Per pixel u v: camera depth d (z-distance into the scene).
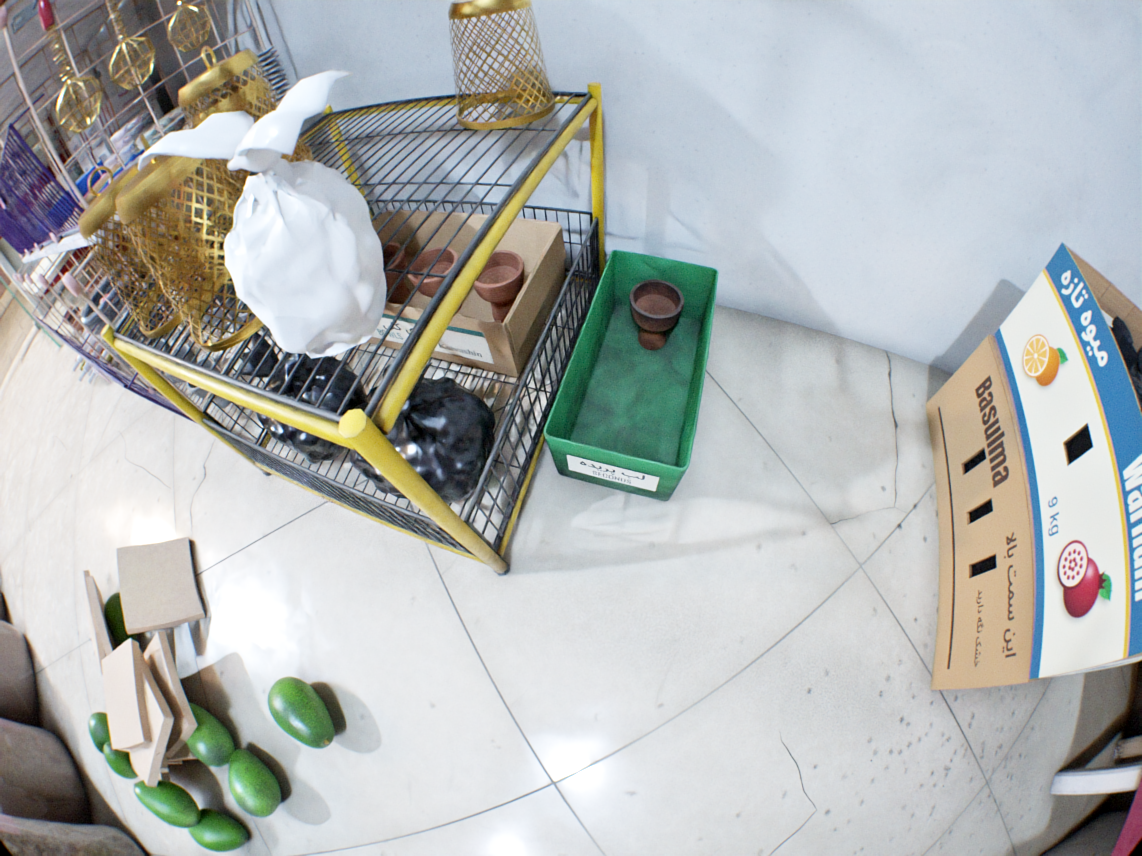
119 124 0.378
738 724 0.371
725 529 0.487
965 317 0.477
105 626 0.334
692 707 0.387
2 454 0.648
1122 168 0.140
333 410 0.459
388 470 0.214
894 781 0.292
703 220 0.543
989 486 0.359
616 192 0.549
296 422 0.207
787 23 0.285
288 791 0.326
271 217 0.150
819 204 0.455
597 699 0.401
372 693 0.406
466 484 0.427
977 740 0.282
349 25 0.381
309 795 0.328
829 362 0.597
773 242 0.531
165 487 0.554
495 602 0.462
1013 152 0.256
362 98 0.489
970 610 0.331
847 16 0.248
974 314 0.464
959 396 0.455
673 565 0.471
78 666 0.352
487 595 0.466
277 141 0.114
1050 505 0.246
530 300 0.514
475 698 0.406
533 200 0.599
